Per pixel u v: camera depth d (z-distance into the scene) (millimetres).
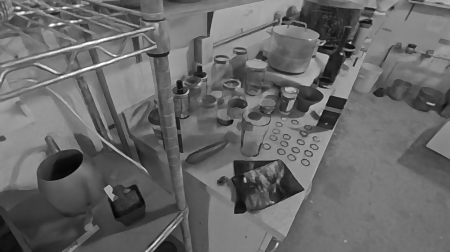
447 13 2427
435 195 1663
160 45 257
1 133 292
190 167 643
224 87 799
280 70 1049
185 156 676
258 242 621
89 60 546
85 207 483
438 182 1771
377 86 3166
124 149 759
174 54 790
